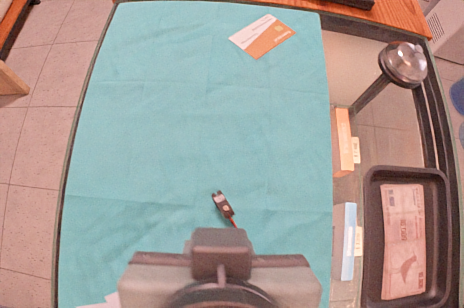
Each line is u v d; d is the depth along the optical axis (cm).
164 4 41.6
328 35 50.4
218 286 13.2
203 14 41.3
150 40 39.4
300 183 35.1
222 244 15.6
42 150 128.9
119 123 35.7
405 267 32.5
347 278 52.8
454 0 130.6
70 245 31.1
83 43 147.1
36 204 121.6
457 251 34.8
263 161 35.5
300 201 34.5
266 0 43.2
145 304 14.4
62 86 138.9
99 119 35.6
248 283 14.2
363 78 63.9
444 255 32.2
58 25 150.6
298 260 18.4
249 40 40.2
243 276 15.4
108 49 38.6
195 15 41.2
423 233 33.8
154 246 32.0
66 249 31.0
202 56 39.1
